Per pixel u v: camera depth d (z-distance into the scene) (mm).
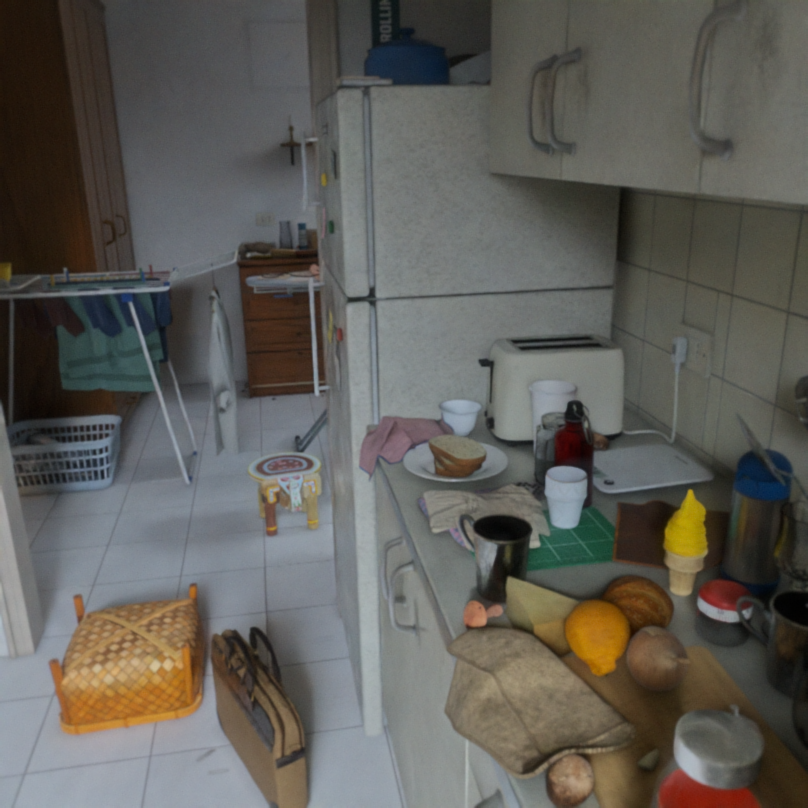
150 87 4619
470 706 848
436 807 1291
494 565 1015
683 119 860
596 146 1083
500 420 1564
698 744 491
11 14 3347
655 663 816
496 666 848
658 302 1617
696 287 1471
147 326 3379
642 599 957
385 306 1663
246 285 4645
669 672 817
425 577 1121
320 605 2667
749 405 1335
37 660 2404
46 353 3807
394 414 1744
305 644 2458
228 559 2975
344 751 2021
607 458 1459
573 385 1490
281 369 4843
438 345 1712
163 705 2121
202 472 3779
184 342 5118
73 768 1981
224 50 4630
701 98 823
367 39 2072
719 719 512
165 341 3624
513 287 1702
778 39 697
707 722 510
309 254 4689
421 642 1315
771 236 1245
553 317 1741
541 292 1719
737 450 1380
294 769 1768
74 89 3558
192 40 4583
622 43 986
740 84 756
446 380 1741
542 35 1248
